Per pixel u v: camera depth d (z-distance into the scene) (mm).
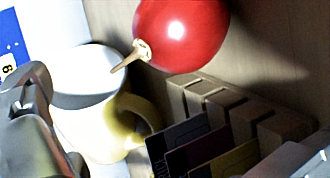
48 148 139
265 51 267
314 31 225
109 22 481
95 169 601
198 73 342
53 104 475
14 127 151
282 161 146
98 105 422
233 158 259
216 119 297
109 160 495
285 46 249
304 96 250
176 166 274
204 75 337
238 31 284
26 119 155
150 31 254
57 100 486
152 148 295
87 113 422
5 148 140
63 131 453
